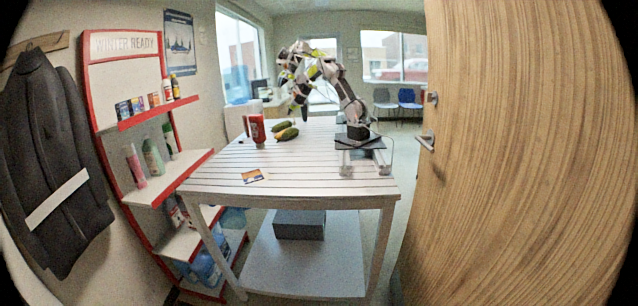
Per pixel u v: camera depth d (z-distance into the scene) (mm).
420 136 630
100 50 471
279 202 621
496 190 303
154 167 855
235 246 1337
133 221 736
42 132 205
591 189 68
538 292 123
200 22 1362
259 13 2903
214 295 944
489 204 323
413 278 718
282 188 636
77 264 337
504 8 181
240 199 623
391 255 1307
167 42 1016
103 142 592
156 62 916
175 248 862
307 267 1047
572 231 93
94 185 478
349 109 798
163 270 899
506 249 243
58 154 292
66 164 332
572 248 84
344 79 836
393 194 561
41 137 202
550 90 141
